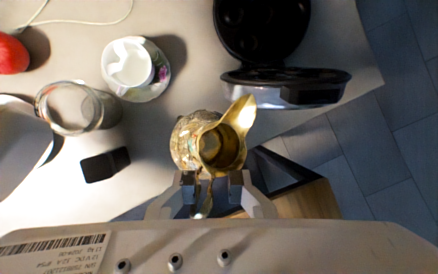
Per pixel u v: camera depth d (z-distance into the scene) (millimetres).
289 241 112
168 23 482
